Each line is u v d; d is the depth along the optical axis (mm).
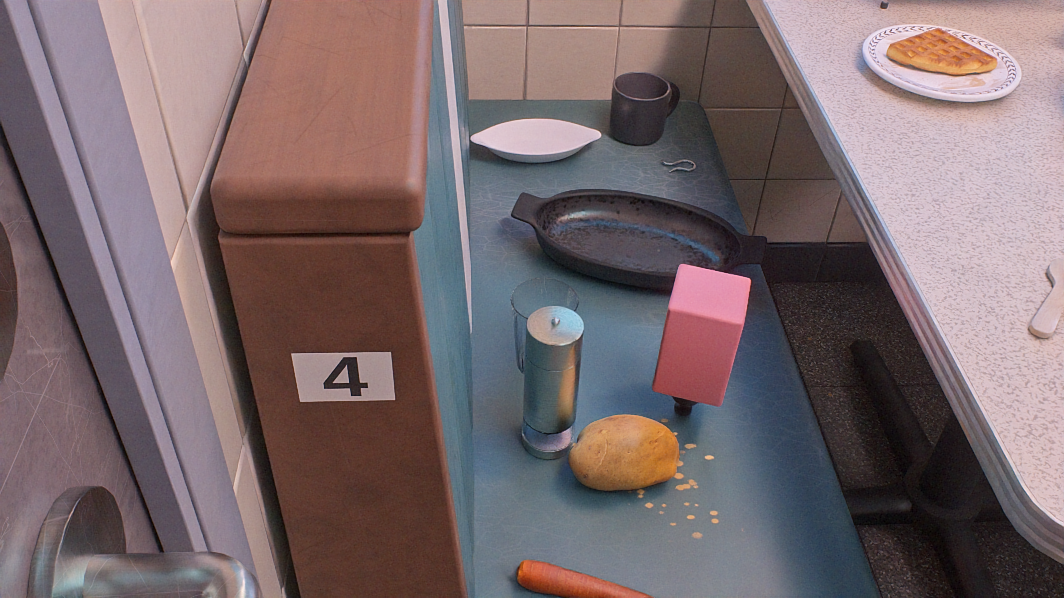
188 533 417
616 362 1180
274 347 487
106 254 325
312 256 449
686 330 995
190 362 414
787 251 1960
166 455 386
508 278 1291
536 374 981
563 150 1468
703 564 971
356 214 435
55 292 322
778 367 1182
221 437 488
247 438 545
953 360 787
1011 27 1249
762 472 1060
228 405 503
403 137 455
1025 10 1288
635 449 992
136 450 379
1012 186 976
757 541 993
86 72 305
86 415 347
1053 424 737
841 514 1026
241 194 425
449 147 914
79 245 311
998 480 721
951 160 1008
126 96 357
